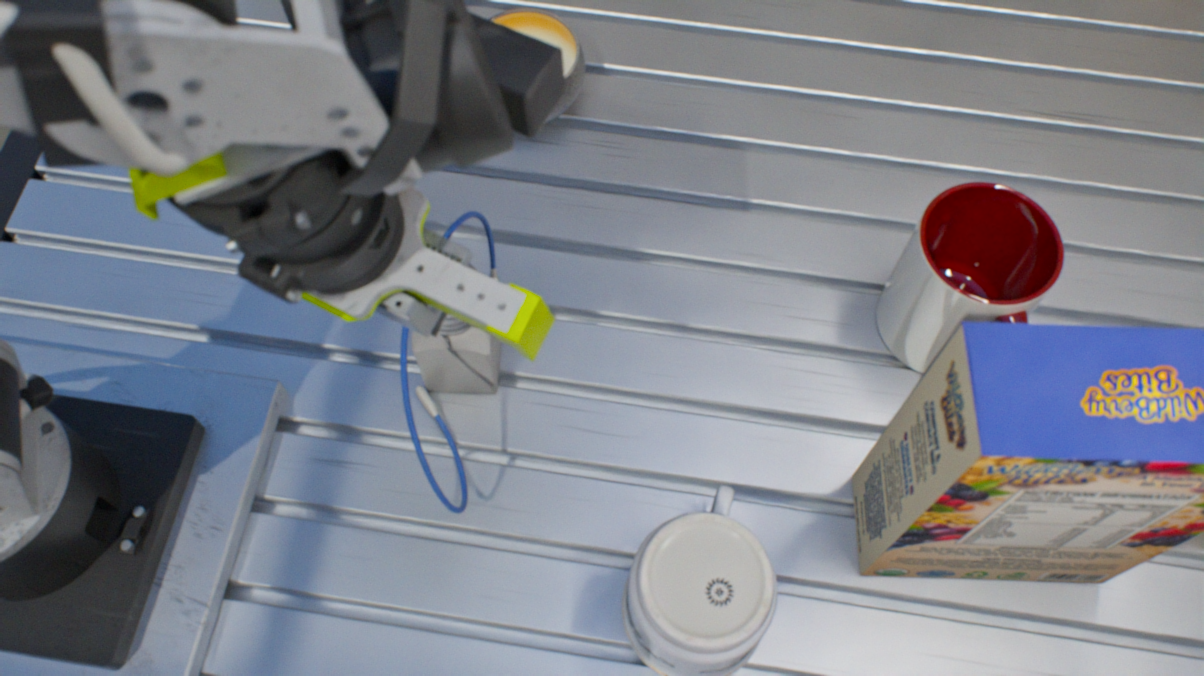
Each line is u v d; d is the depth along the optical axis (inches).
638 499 23.41
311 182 13.16
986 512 18.16
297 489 23.45
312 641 21.94
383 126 12.18
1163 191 27.35
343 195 14.35
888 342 25.02
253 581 22.50
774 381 24.76
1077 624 22.31
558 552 23.33
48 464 19.57
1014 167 27.66
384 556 22.78
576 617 22.21
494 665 21.75
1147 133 28.24
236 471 22.96
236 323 25.35
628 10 30.07
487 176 27.96
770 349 25.21
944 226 24.21
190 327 25.34
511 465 24.25
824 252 26.41
